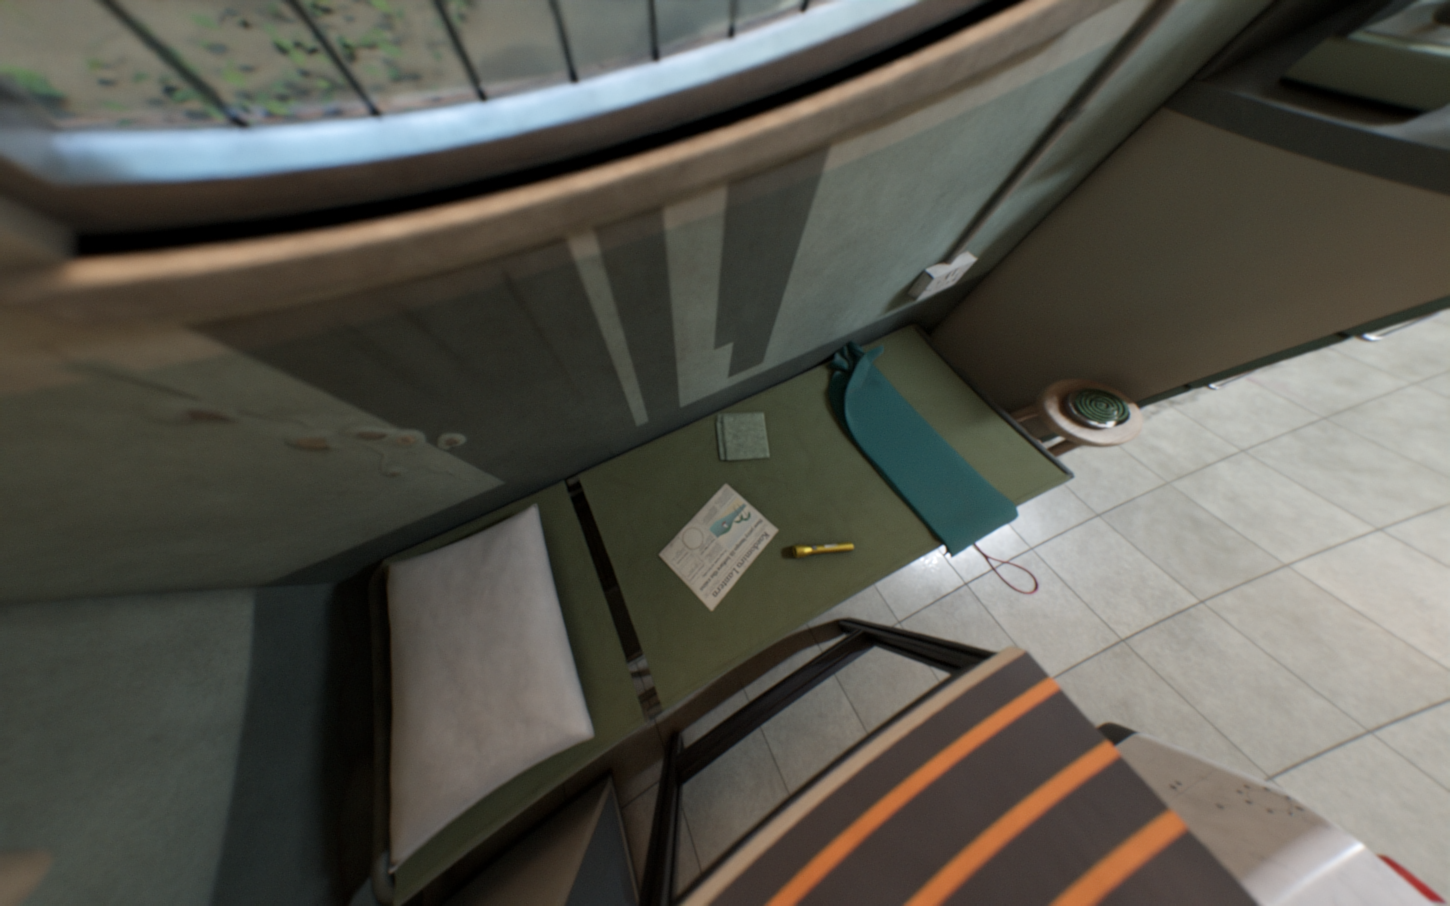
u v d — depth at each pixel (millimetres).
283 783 804
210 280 360
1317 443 1522
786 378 1247
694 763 943
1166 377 1045
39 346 392
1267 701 1210
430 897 984
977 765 557
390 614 825
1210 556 1359
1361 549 1379
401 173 395
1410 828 1132
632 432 1053
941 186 757
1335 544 1383
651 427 1083
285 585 922
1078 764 562
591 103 427
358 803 903
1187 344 996
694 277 639
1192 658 1241
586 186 415
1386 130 779
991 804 542
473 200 403
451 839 767
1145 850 536
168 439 503
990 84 611
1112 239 1023
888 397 1156
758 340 932
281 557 816
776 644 1227
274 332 438
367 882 881
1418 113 789
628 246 528
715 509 1019
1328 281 847
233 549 732
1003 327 1303
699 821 1065
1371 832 1123
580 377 729
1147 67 777
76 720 650
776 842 523
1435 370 1632
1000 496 1023
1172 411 1578
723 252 621
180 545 670
